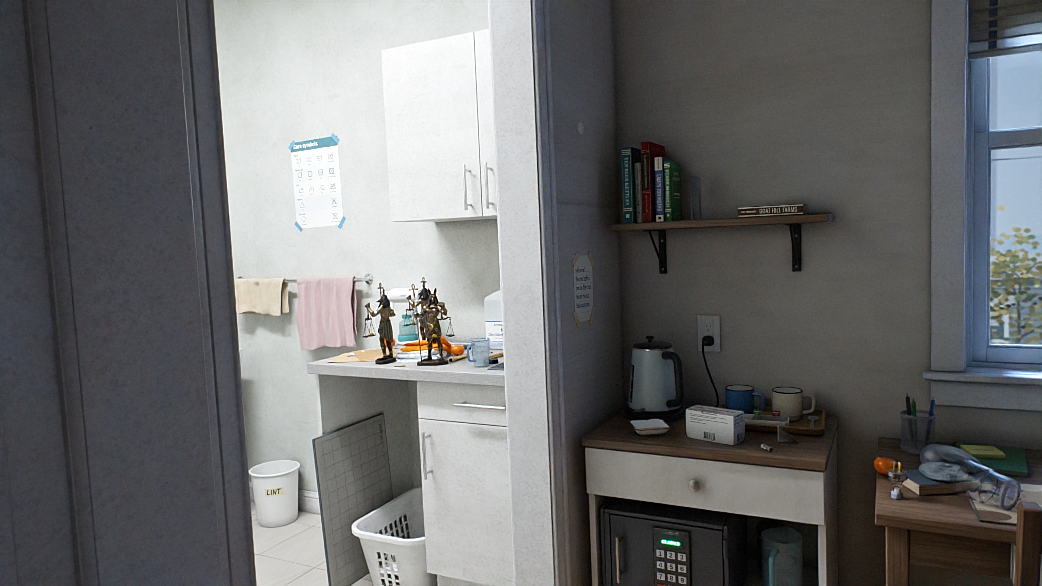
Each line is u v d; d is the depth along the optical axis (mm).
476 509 2454
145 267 641
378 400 3059
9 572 561
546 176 1799
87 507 606
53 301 589
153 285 647
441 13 3014
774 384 2134
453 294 3111
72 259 593
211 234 906
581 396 2025
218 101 916
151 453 647
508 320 1849
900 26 1903
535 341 1818
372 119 3229
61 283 589
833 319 2043
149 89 642
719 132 2143
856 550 2069
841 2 1962
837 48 1977
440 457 2505
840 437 2062
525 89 1769
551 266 1821
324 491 2728
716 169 2157
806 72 2019
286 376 3622
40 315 584
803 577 2036
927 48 1879
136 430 636
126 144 626
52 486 593
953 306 1889
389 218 3235
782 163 2069
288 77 3439
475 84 2616
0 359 557
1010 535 1365
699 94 2161
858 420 2036
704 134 2164
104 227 613
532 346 1824
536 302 1807
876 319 1992
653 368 2058
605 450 1913
